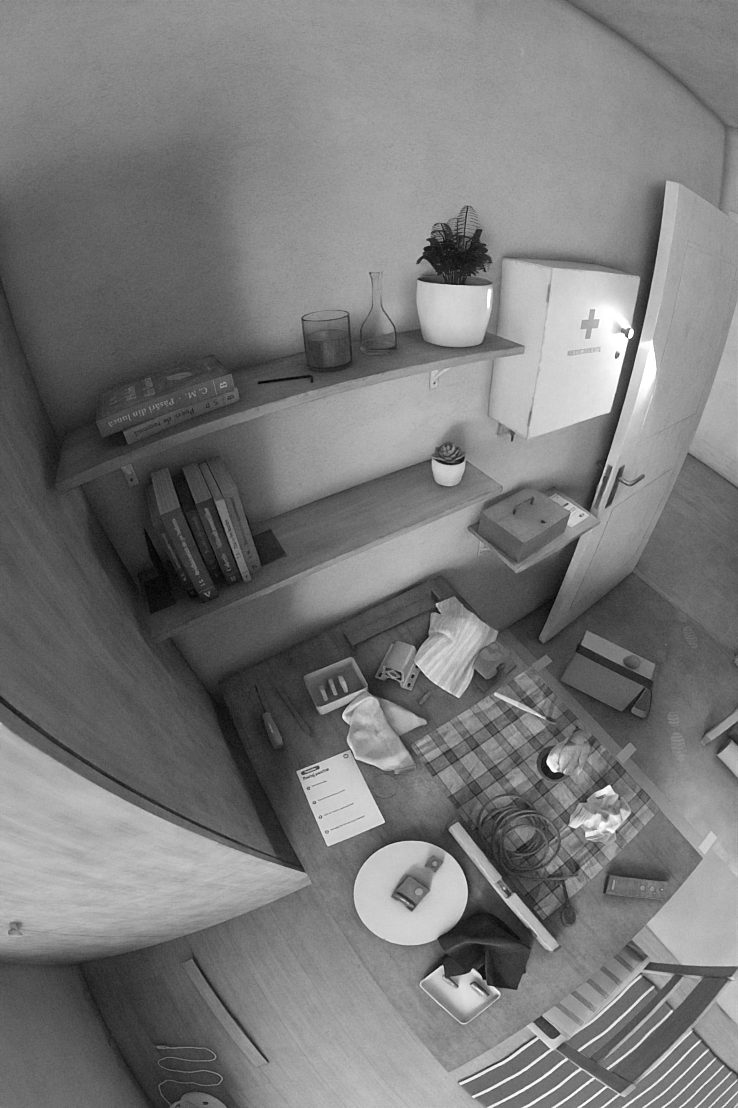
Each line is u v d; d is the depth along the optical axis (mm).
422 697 1116
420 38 383
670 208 713
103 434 500
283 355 738
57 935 536
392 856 809
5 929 405
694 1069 455
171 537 660
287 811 903
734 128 702
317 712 1098
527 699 1099
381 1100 640
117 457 503
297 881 1088
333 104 447
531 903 717
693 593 2273
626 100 589
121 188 400
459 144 586
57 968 790
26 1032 391
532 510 1319
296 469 918
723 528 2707
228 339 662
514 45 426
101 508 714
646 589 2320
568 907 691
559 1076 640
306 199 559
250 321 662
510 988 574
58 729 277
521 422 1026
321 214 590
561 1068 668
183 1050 731
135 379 614
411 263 736
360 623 1308
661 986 840
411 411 985
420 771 975
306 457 913
